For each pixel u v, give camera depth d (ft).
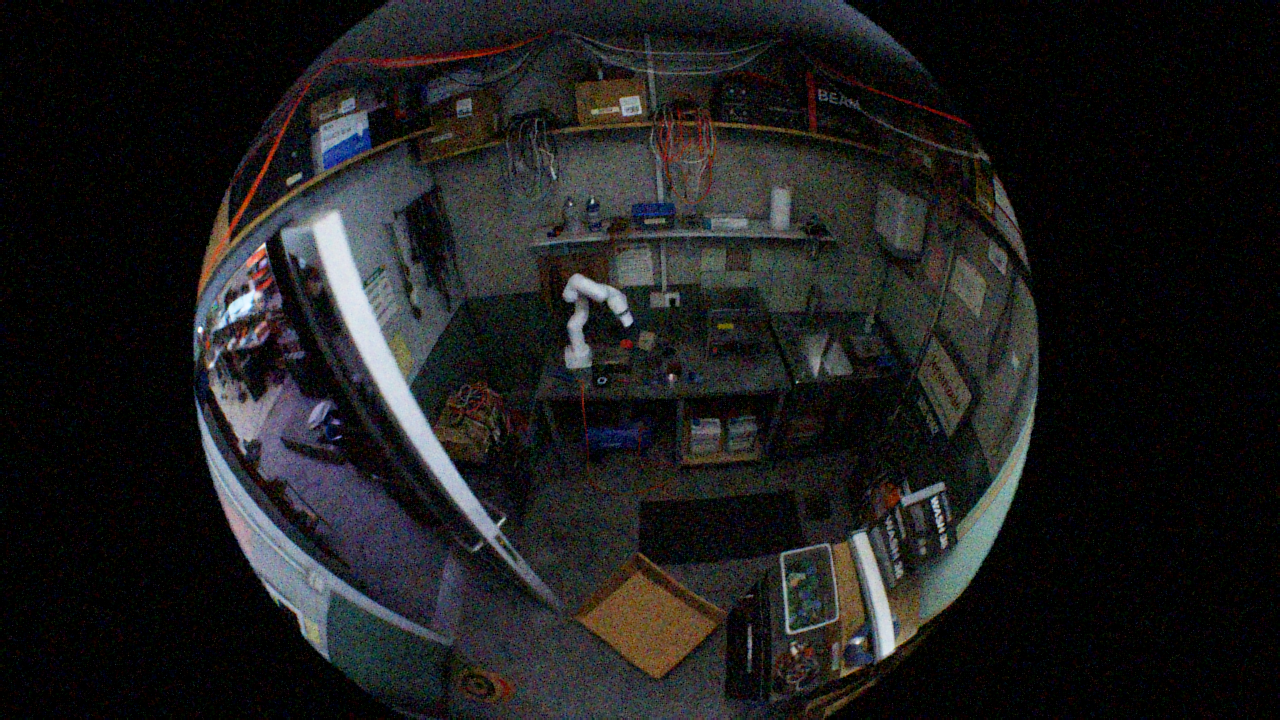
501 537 3.783
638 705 4.212
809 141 5.344
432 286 6.539
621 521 7.601
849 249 6.580
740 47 4.370
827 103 4.104
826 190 5.894
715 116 4.947
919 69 1.445
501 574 6.676
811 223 5.950
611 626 5.712
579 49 4.652
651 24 3.714
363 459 6.247
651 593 6.222
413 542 7.166
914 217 4.742
